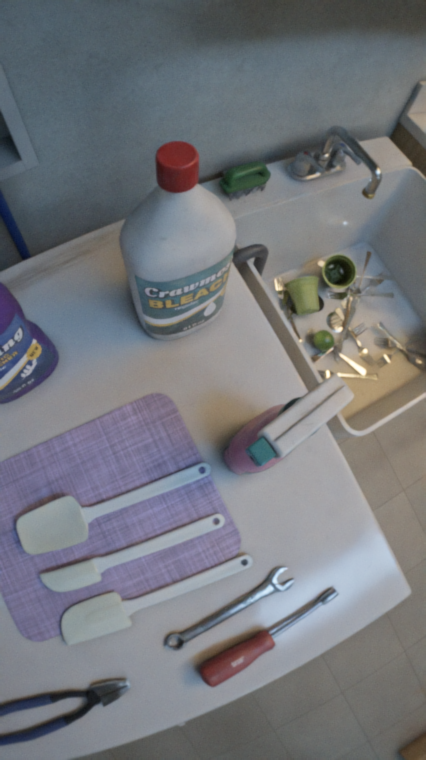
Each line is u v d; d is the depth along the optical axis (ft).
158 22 1.416
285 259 3.292
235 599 1.445
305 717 3.808
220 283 1.445
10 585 1.398
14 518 1.483
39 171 1.936
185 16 1.434
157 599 1.401
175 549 1.489
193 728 3.727
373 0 1.605
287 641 1.397
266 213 2.553
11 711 1.197
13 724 1.204
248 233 2.681
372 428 2.086
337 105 2.433
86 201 2.336
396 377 3.274
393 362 3.314
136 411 1.648
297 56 1.897
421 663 4.033
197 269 1.242
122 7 1.277
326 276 3.534
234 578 1.471
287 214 2.673
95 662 1.332
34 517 1.446
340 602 1.452
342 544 1.527
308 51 1.882
